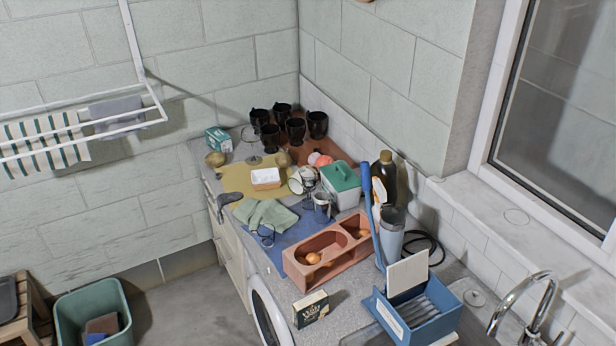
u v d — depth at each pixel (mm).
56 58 1733
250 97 2228
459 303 1253
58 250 2166
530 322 1323
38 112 1803
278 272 1514
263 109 2185
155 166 2178
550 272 1052
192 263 2624
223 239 2301
